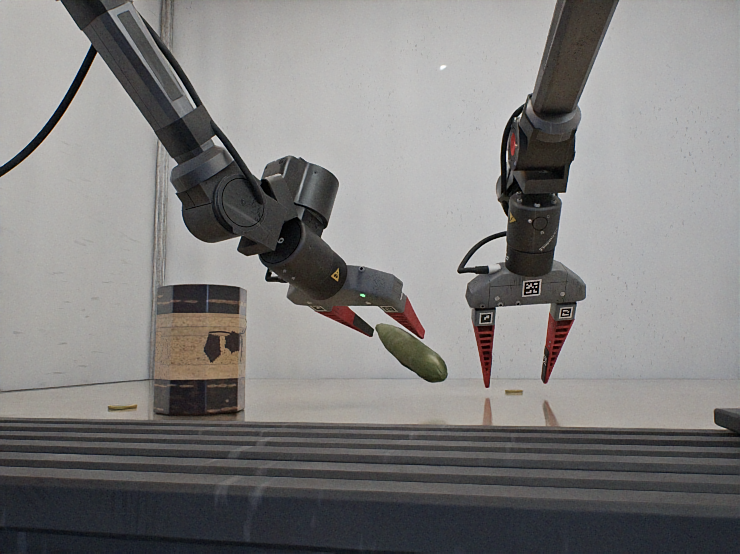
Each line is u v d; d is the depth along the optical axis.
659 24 1.178
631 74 1.176
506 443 0.171
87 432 0.214
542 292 0.686
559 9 0.478
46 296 1.026
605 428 0.200
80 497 0.126
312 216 0.574
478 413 0.524
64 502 0.127
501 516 0.108
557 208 0.626
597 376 1.122
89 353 1.131
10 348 0.948
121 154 1.249
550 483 0.124
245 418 0.504
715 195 1.117
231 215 0.499
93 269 1.151
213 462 0.146
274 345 1.277
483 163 1.222
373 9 1.316
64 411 0.581
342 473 0.134
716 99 1.137
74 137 1.106
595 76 1.195
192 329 0.541
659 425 0.431
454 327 1.195
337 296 0.629
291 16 1.361
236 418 0.505
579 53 0.501
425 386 0.920
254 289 1.301
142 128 1.320
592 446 0.164
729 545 0.099
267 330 1.285
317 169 0.576
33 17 1.022
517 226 0.640
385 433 0.194
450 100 1.252
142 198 1.310
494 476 0.127
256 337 1.288
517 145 0.593
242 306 0.580
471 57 1.252
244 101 1.358
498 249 1.196
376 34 1.308
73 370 1.082
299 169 0.568
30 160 1.005
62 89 1.081
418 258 1.230
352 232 1.268
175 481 0.125
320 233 0.586
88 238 1.137
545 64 0.521
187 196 0.509
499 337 1.177
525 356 1.158
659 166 1.146
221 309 0.553
